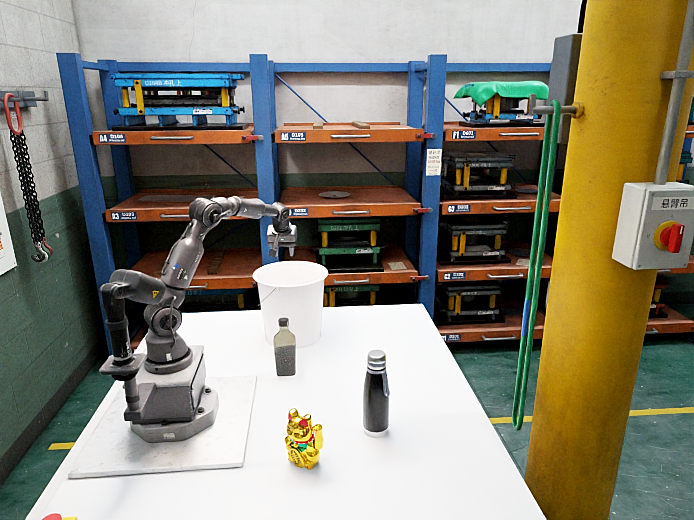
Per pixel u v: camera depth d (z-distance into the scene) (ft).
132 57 11.333
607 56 4.049
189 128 10.143
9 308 8.279
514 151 12.761
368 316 7.055
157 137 9.501
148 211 10.103
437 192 10.497
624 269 4.413
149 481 4.063
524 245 13.037
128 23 11.116
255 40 11.441
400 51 11.781
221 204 4.503
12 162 8.492
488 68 11.884
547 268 11.264
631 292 4.483
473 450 4.400
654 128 4.035
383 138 10.052
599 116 4.188
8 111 7.762
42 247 8.638
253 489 3.975
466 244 11.702
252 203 4.844
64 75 9.203
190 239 4.385
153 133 9.648
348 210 10.452
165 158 12.077
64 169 10.296
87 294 11.170
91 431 4.685
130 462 4.194
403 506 3.806
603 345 4.659
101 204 10.055
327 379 5.500
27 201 8.245
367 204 10.467
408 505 3.816
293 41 11.516
